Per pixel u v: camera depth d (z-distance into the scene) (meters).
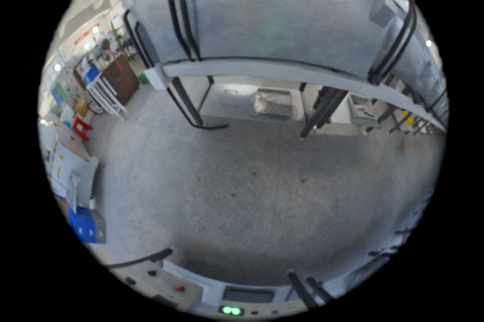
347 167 0.724
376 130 0.859
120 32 3.785
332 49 0.293
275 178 0.768
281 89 1.020
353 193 0.583
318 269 0.251
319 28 0.255
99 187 0.584
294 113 0.831
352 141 0.847
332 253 0.319
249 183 0.761
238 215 0.632
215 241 0.513
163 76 0.495
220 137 0.982
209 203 0.683
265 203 0.671
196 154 0.902
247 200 0.692
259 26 0.298
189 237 0.516
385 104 1.059
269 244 0.488
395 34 0.130
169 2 0.204
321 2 0.189
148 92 1.434
